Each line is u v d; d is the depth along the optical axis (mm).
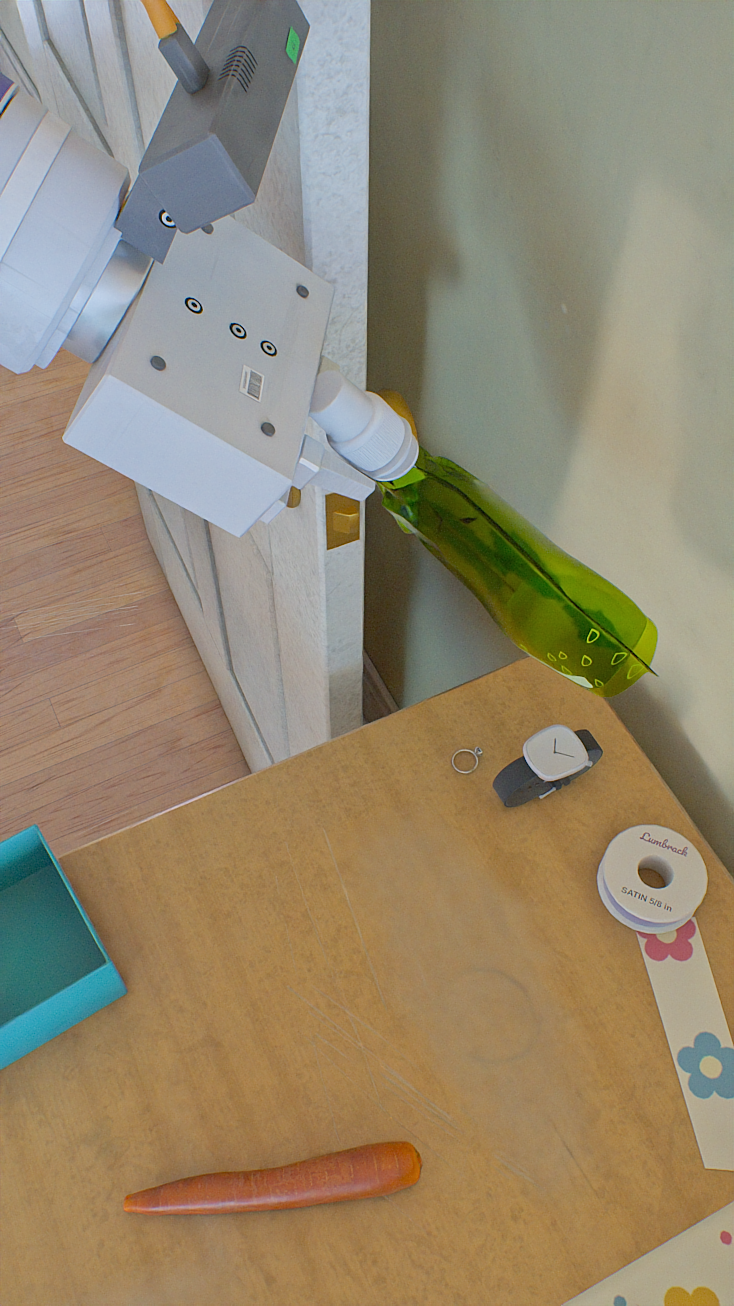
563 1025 724
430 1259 650
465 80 782
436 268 936
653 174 635
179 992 731
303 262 561
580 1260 651
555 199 735
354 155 519
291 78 407
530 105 721
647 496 768
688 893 749
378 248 1031
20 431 2028
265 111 381
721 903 770
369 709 1661
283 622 967
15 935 747
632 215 666
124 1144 681
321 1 455
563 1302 640
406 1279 645
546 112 707
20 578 1850
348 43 474
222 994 731
